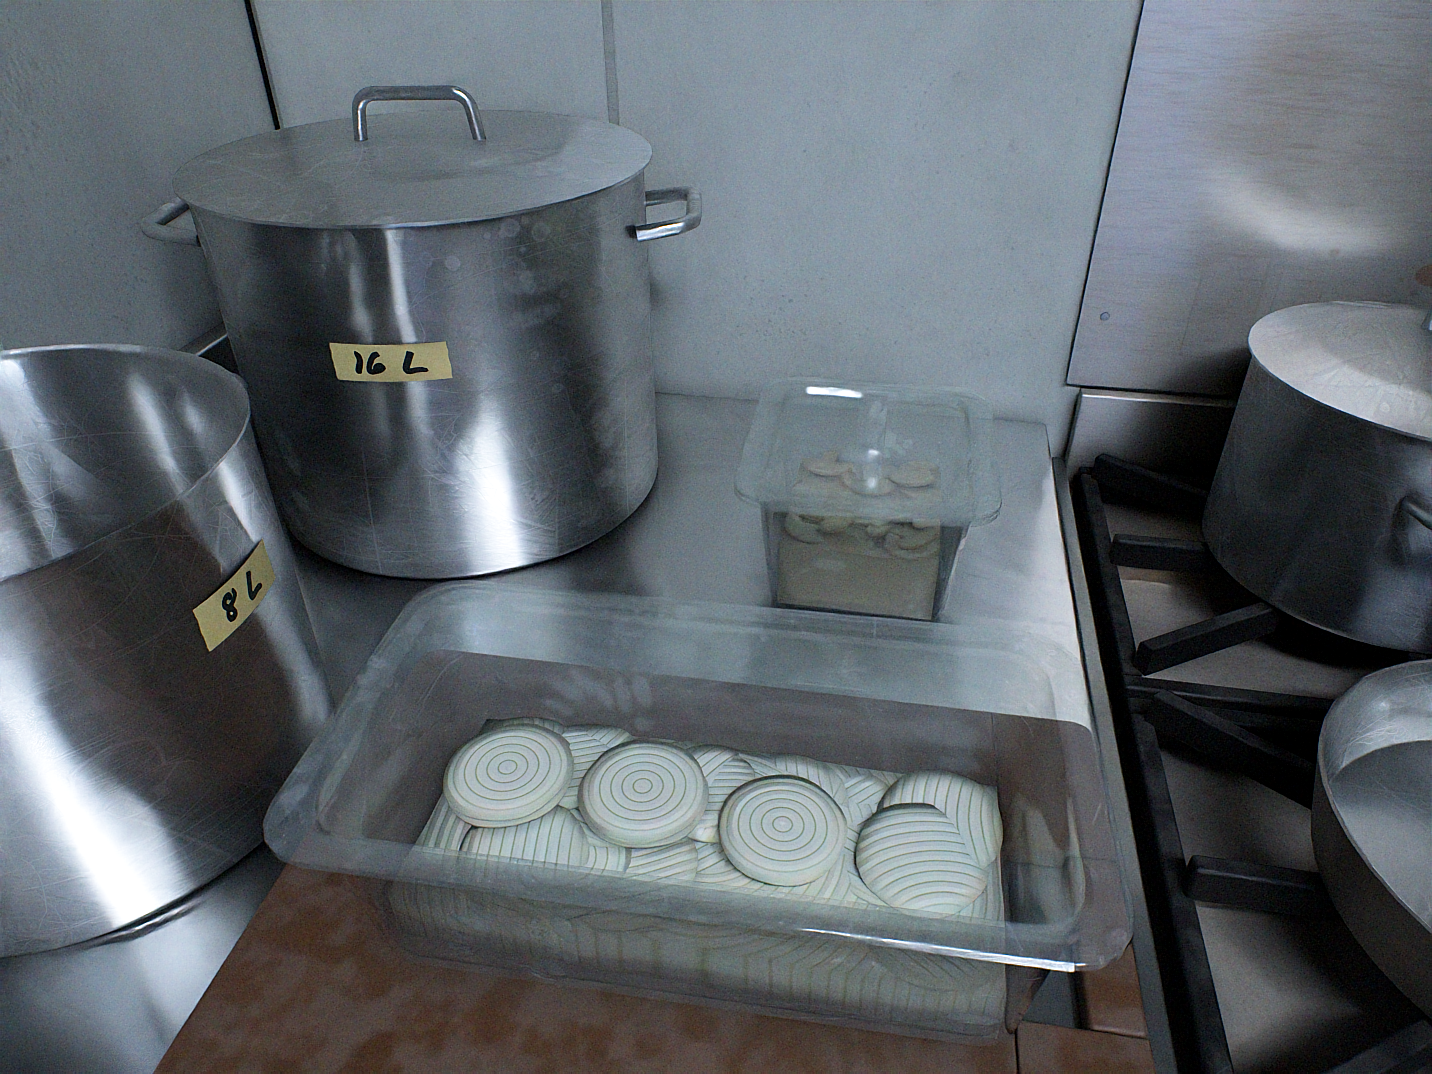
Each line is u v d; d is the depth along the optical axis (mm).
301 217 557
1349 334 657
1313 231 768
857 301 874
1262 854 571
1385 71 703
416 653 634
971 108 772
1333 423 600
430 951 445
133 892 459
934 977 397
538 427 654
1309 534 634
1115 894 468
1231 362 835
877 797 476
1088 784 524
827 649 635
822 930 419
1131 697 648
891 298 867
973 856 445
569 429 670
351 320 587
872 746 547
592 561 716
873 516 658
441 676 596
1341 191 749
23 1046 424
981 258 833
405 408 619
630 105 819
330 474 658
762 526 753
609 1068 402
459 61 825
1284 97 723
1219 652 717
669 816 447
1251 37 706
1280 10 695
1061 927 469
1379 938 444
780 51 775
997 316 858
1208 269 798
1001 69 753
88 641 398
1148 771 584
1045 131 771
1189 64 723
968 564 711
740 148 821
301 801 534
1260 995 500
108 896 453
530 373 632
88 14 677
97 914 455
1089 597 736
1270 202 763
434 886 436
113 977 450
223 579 448
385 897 469
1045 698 597
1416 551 597
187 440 565
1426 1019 436
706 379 944
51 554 596
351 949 446
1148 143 756
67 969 453
